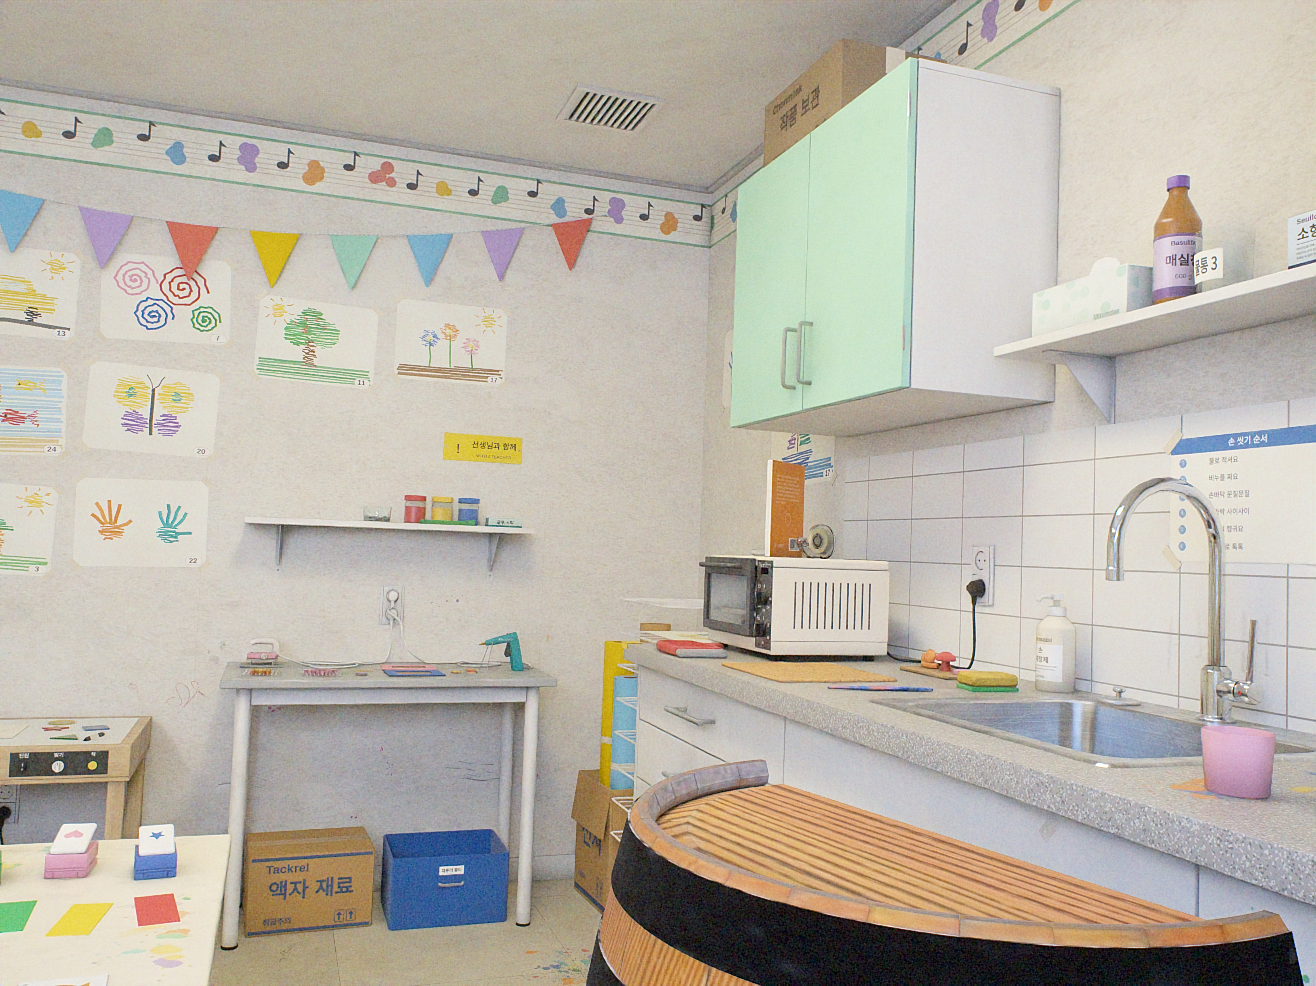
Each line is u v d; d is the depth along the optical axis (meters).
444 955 2.902
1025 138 2.089
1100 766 1.225
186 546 3.270
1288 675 1.569
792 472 2.536
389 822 3.436
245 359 3.347
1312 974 0.910
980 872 0.810
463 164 3.594
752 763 1.116
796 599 2.300
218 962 2.798
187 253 3.277
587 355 3.710
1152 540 1.826
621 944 0.812
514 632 3.331
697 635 3.032
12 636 3.111
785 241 2.479
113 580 3.203
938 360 2.005
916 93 2.014
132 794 3.144
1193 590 1.739
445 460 3.537
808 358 2.339
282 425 3.375
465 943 2.995
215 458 3.308
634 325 3.770
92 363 3.205
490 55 2.873
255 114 3.335
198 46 2.883
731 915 0.714
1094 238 2.012
